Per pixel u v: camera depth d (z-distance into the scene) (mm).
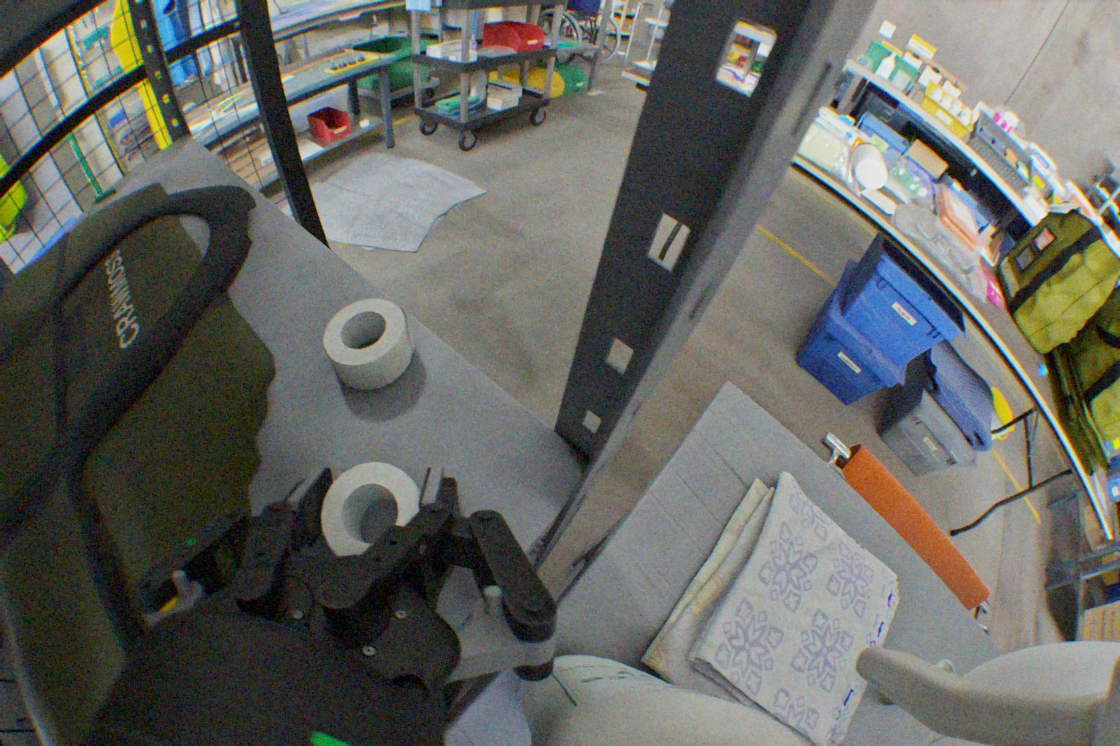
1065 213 545
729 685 228
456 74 2410
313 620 84
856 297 1114
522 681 214
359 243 1400
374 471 167
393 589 100
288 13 1152
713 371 1386
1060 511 1574
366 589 87
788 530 275
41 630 81
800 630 249
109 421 160
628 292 115
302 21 1005
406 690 72
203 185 277
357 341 214
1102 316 505
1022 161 1185
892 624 276
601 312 129
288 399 198
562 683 157
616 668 183
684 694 109
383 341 194
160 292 207
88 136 1005
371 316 205
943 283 775
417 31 1247
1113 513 1938
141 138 1393
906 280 914
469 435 207
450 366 222
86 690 84
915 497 1324
